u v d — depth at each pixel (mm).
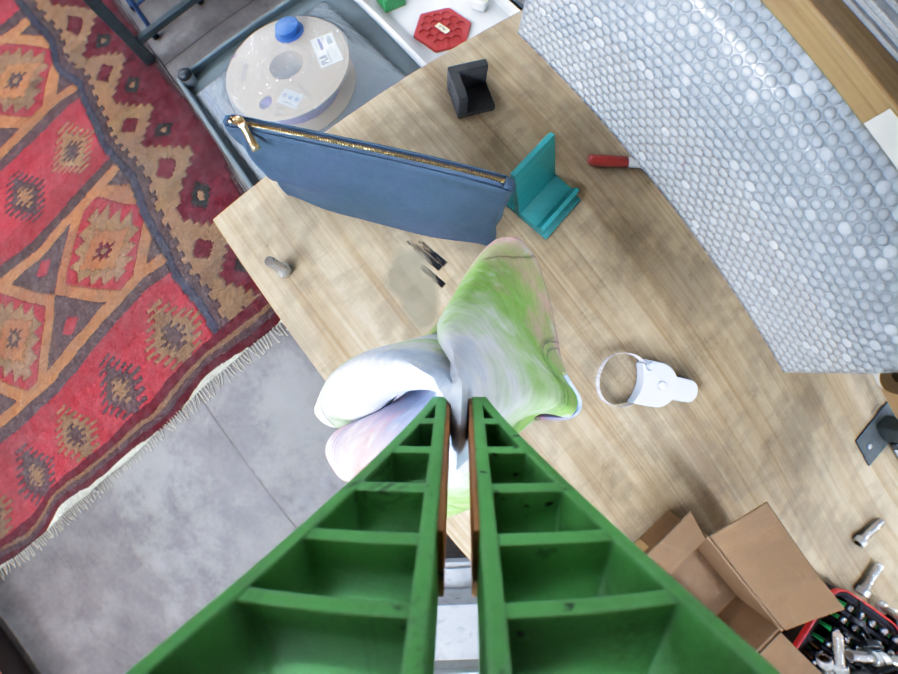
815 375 564
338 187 450
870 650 466
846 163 247
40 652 1352
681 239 572
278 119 638
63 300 1437
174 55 1512
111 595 1375
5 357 1418
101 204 1462
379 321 558
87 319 1435
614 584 69
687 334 564
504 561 71
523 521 87
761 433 557
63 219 1457
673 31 286
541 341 283
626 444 554
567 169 574
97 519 1394
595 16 346
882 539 549
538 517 87
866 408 562
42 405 1410
